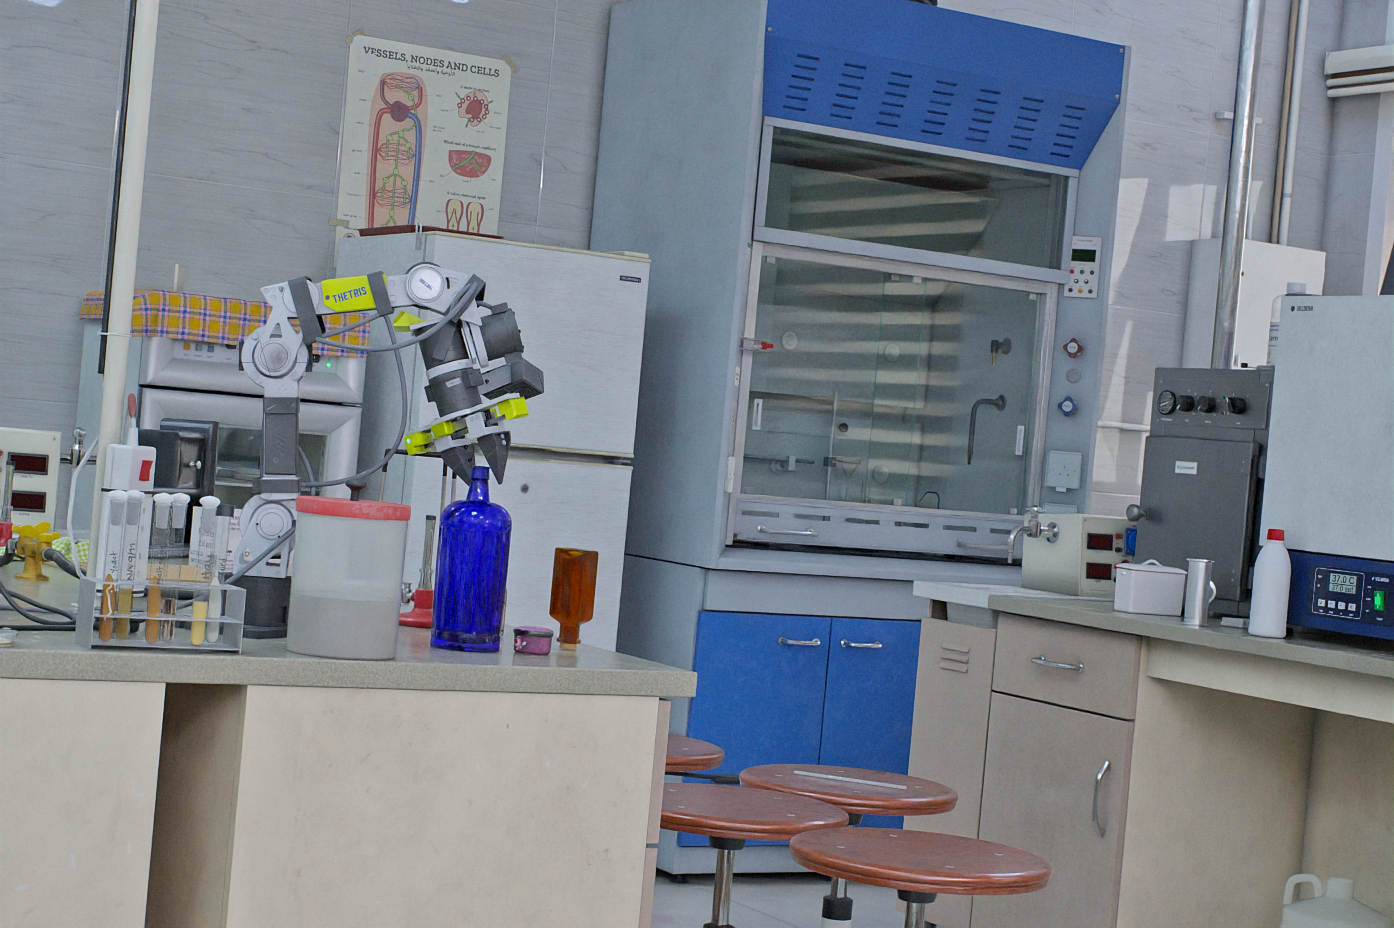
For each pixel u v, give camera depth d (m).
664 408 6.318
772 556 6.211
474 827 2.723
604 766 2.803
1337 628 4.520
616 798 2.813
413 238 5.859
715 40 6.230
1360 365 4.514
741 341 6.150
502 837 2.741
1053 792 5.037
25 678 2.459
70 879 2.494
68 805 2.489
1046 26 7.540
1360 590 4.473
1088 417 6.654
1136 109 7.737
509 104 6.629
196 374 5.605
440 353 2.877
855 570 6.280
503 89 6.615
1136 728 4.862
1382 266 7.932
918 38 6.298
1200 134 7.877
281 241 6.319
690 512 6.161
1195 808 4.952
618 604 6.046
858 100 6.265
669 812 3.570
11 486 3.816
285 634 2.831
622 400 6.023
